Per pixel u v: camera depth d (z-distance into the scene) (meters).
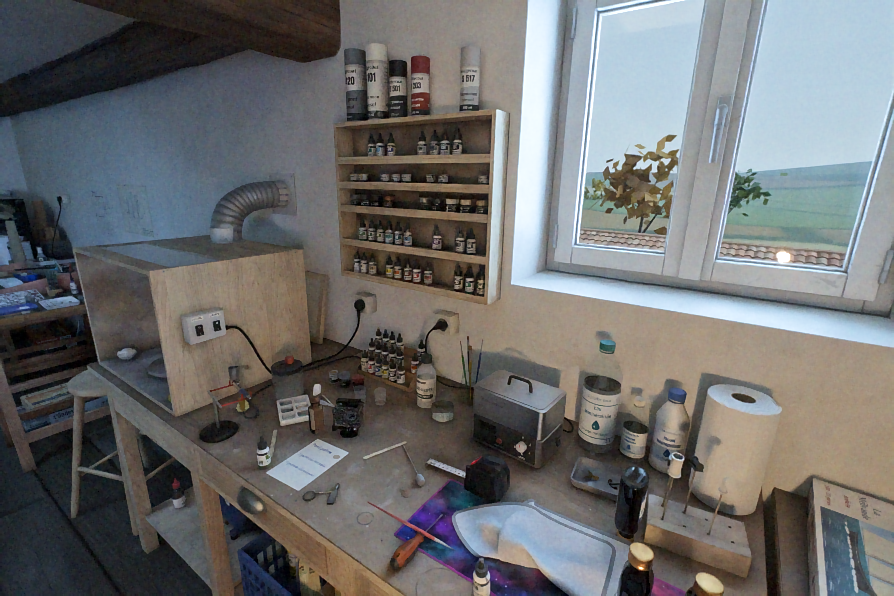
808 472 0.860
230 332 1.203
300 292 1.378
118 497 1.911
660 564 0.712
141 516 1.587
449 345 1.333
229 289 1.179
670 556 0.728
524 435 0.929
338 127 1.316
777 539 0.772
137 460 1.542
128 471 1.524
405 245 1.279
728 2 0.928
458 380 1.343
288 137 1.560
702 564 0.714
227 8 1.033
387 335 1.396
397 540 0.750
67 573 1.544
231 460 0.953
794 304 1.010
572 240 1.255
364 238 1.380
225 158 1.829
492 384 1.007
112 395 1.435
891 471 0.786
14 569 1.556
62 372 2.716
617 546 0.740
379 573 0.686
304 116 1.486
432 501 0.841
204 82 1.795
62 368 3.164
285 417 1.119
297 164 1.564
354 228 1.442
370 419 1.126
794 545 0.755
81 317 3.459
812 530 0.738
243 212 1.484
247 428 1.075
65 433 2.375
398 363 1.330
